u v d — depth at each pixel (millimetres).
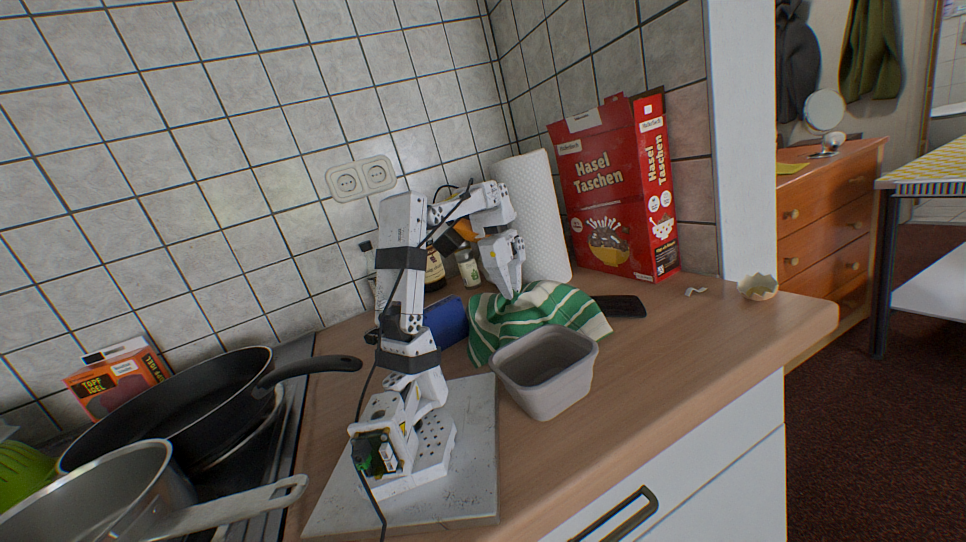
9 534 299
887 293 1201
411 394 325
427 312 508
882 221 1144
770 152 486
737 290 458
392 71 738
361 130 736
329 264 760
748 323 390
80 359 630
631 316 462
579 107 638
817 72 2217
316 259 748
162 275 652
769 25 439
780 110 2443
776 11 2249
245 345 727
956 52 2793
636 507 338
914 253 1831
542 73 697
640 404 326
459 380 422
